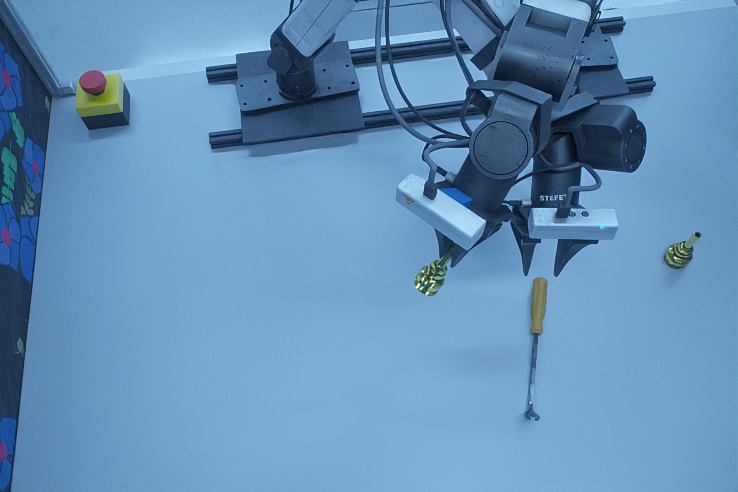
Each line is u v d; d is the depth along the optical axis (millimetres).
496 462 790
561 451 796
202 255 935
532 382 830
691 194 976
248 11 2315
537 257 927
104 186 996
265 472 788
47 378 849
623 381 837
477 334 871
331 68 1061
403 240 943
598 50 1073
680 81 1086
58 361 860
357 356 858
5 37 942
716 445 797
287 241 945
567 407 822
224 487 780
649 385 834
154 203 980
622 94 1043
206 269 924
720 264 918
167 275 920
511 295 899
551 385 836
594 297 896
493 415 818
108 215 971
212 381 844
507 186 654
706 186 983
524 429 809
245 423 817
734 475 780
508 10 665
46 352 866
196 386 841
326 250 937
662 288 901
